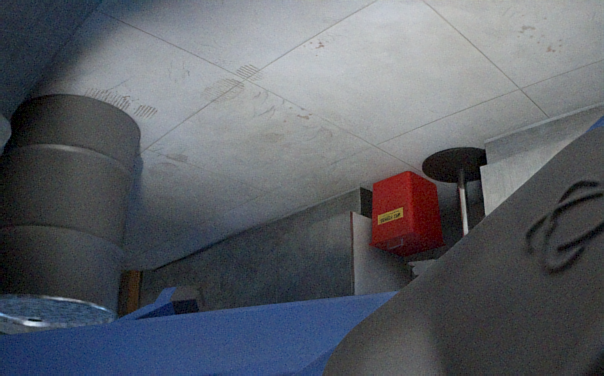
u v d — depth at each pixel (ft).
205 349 0.412
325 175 7.438
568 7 4.209
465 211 7.040
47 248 4.672
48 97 4.964
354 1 4.156
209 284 9.408
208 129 6.053
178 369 0.386
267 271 8.444
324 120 6.047
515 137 6.343
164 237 9.395
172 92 5.254
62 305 5.065
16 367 0.400
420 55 4.933
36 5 0.767
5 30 0.810
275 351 0.403
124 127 5.508
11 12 0.769
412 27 4.521
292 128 6.178
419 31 4.578
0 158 4.924
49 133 4.880
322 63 4.999
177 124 5.878
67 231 4.792
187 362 0.395
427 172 7.365
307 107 5.760
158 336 0.436
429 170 7.297
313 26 4.449
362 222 7.708
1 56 0.879
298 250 8.070
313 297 7.708
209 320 0.458
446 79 5.335
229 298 8.960
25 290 4.513
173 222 8.753
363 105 5.778
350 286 7.305
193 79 5.075
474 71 5.198
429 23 4.469
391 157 7.003
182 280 10.018
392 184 7.491
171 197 7.803
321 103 5.699
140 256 10.307
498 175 6.164
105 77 4.845
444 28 4.539
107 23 4.083
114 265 5.351
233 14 4.200
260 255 8.623
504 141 6.431
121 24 4.127
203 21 4.245
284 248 8.279
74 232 4.839
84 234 4.917
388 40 4.696
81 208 4.949
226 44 4.594
